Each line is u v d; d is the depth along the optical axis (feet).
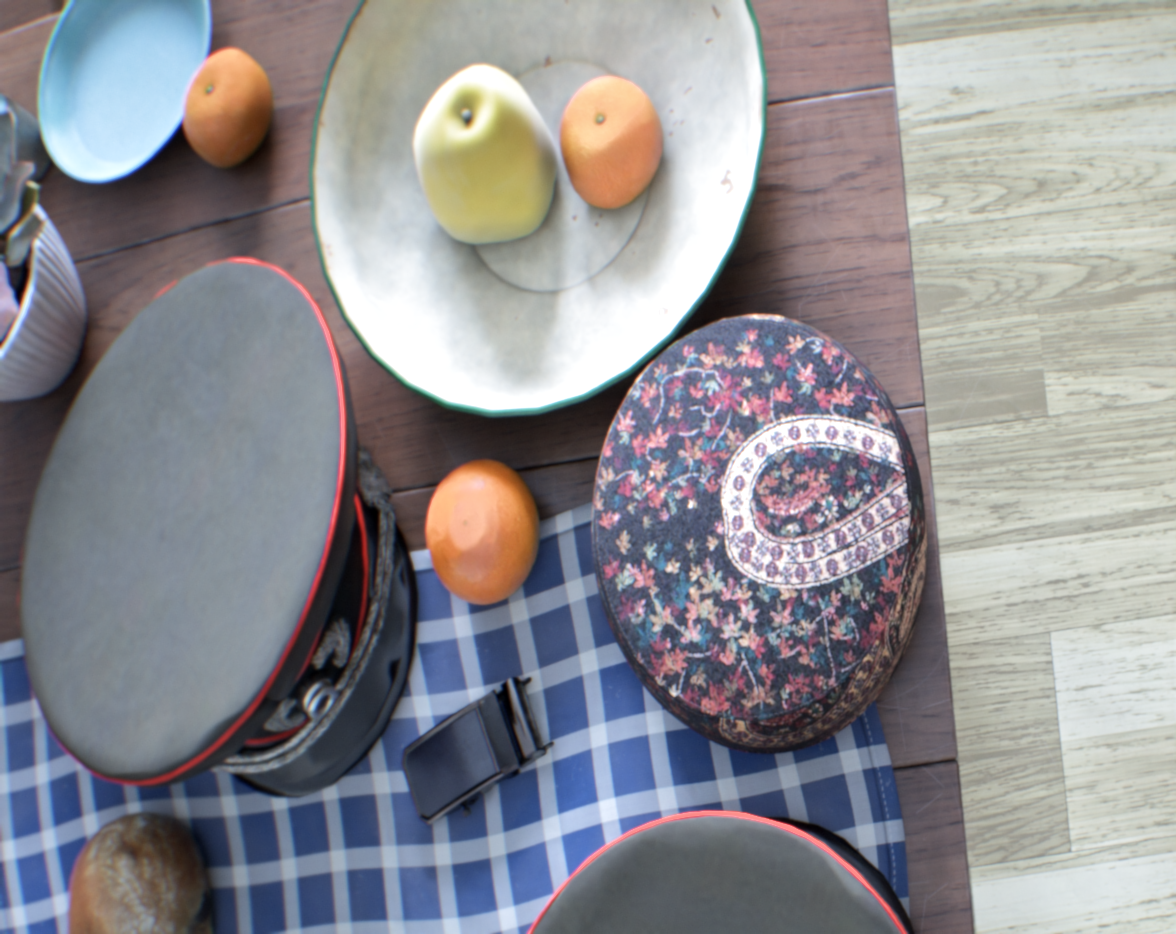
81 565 2.601
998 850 5.256
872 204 2.961
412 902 2.804
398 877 2.810
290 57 3.024
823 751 2.831
